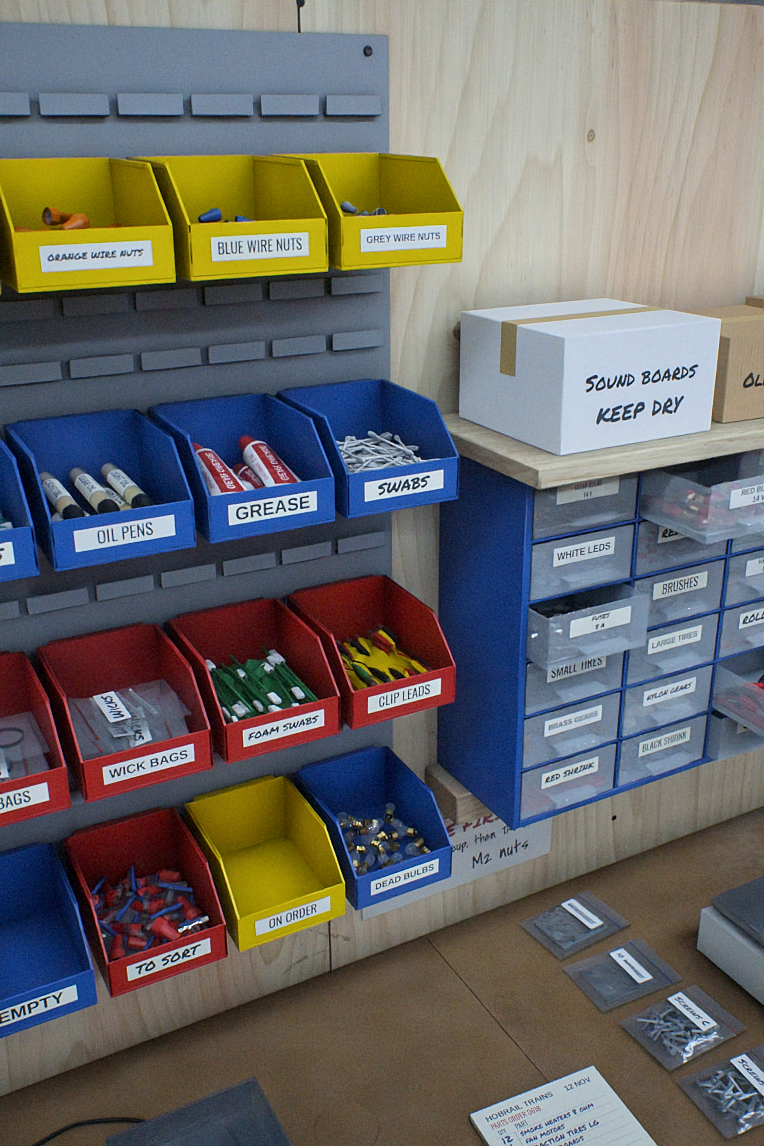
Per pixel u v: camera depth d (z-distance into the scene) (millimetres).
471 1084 1081
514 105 991
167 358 903
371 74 915
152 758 863
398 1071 1097
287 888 1048
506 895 1334
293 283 934
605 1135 1017
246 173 881
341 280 955
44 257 704
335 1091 1075
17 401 865
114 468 889
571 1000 1185
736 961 1188
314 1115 1049
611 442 941
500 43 964
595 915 1299
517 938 1277
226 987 1169
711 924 1214
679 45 1054
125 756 851
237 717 910
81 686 960
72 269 715
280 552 1023
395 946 1266
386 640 1048
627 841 1411
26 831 992
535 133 1010
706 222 1140
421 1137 1025
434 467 901
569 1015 1165
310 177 823
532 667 1105
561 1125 1028
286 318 950
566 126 1024
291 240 779
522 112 997
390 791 1155
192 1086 1082
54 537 767
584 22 997
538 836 1324
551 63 995
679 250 1136
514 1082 1083
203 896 999
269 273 780
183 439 839
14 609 911
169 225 735
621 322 944
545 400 921
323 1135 1028
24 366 851
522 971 1226
